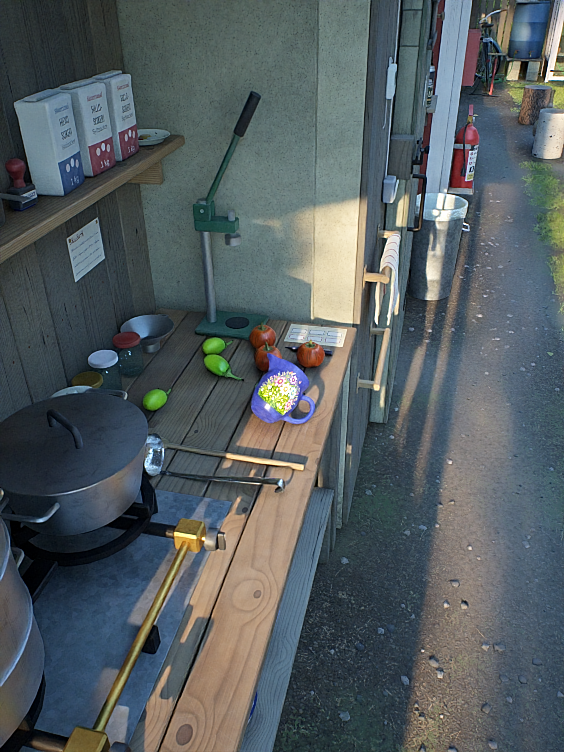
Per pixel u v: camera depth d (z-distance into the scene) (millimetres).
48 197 1176
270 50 1495
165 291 1922
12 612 699
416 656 1867
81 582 1047
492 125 7992
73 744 760
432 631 1937
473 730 1684
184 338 1737
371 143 1566
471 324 3584
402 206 2267
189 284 1889
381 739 1668
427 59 2418
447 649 1885
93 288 1552
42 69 1257
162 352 1675
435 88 4063
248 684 896
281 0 1434
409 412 2884
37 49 1234
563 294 3890
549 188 5727
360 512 2361
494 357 3280
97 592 1030
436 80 3995
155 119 1648
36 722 853
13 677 709
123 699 878
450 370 3180
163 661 926
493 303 3801
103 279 1595
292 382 1379
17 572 740
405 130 2129
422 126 2805
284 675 1501
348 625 1958
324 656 1870
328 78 1498
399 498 2421
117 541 1021
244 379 1561
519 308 3742
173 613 994
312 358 1561
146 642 919
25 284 1284
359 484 2490
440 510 2365
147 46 1556
